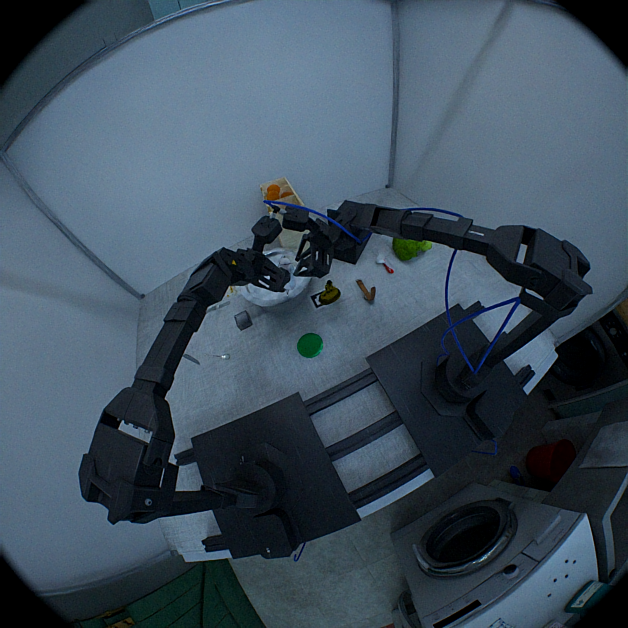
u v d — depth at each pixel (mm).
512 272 176
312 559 814
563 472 627
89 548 154
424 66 430
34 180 252
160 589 336
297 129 671
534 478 790
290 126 651
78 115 229
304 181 887
